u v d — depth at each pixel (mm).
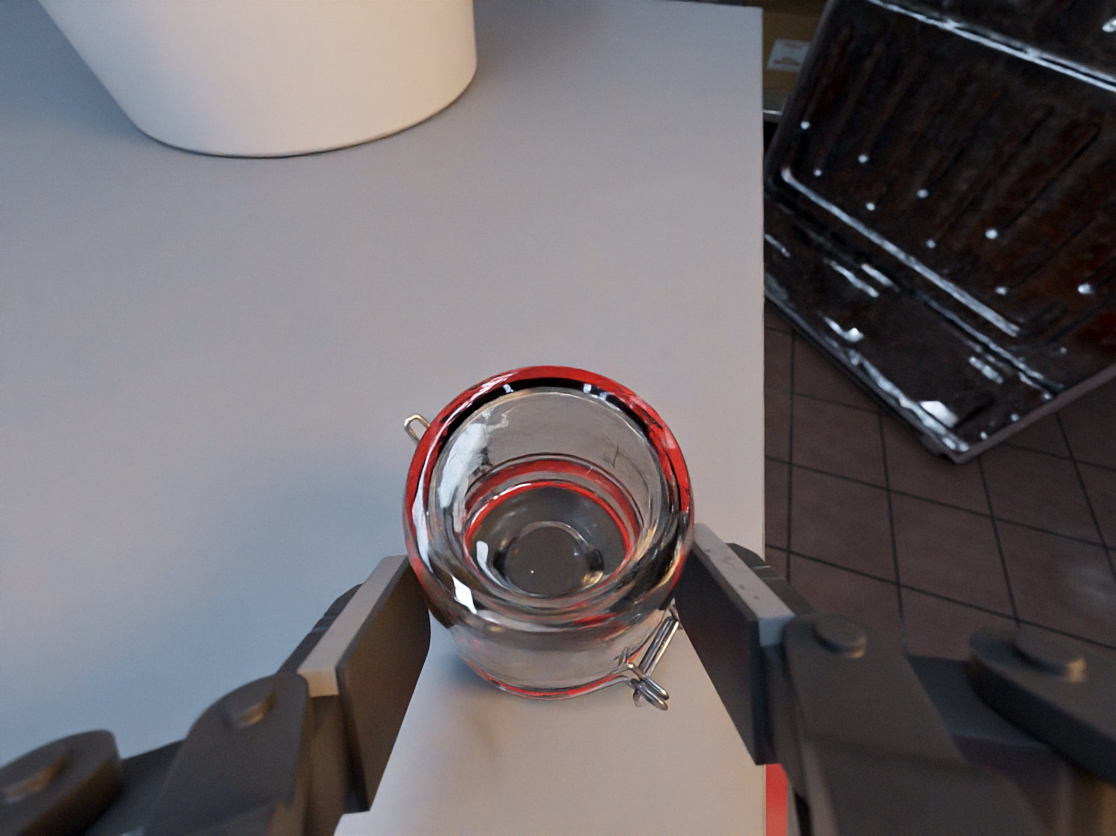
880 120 832
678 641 136
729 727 124
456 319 209
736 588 69
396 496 161
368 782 63
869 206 907
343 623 70
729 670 70
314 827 52
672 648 135
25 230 245
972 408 910
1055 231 684
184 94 253
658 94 338
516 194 265
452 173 277
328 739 57
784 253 1138
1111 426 1043
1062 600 835
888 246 908
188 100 256
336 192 266
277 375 191
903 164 832
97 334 204
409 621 86
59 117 316
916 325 921
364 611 73
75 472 166
